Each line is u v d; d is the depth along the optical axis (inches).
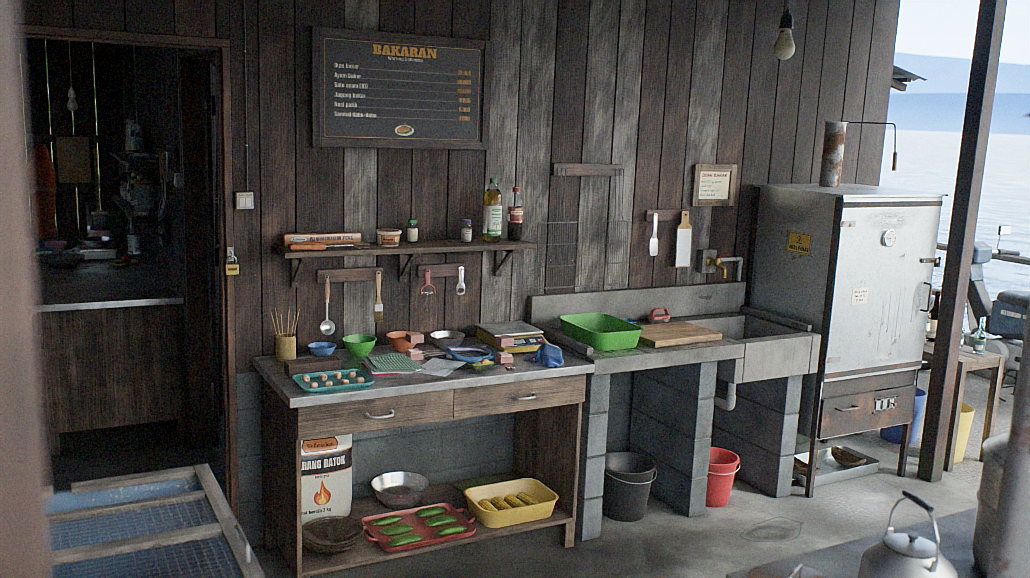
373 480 154.50
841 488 182.59
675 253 176.78
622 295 173.01
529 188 161.07
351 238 144.08
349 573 141.46
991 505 84.79
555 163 161.96
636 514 163.48
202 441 190.06
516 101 156.60
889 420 183.63
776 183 188.76
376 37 141.89
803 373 170.03
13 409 17.27
